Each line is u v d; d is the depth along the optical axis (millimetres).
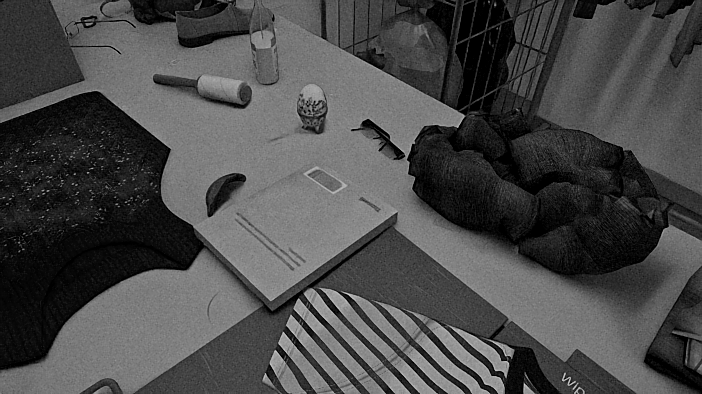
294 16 1922
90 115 933
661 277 665
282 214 711
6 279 643
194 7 1290
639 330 604
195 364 558
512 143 741
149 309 625
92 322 610
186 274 667
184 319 613
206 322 610
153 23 1290
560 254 646
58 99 1004
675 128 1873
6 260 667
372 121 947
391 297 627
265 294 593
